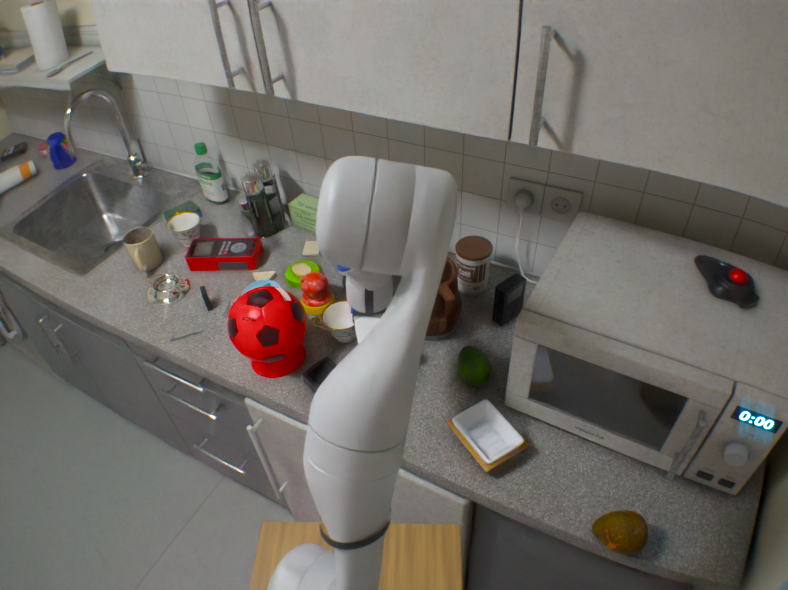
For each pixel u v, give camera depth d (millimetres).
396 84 887
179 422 1731
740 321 892
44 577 1703
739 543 863
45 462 2078
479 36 772
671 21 634
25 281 1504
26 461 2076
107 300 1415
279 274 1455
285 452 1324
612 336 887
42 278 1498
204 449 1672
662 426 922
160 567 1774
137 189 1839
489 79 807
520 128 833
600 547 906
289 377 1199
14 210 1783
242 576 1753
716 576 826
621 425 963
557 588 1195
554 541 1053
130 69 1173
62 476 2033
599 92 742
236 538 1850
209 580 1743
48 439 2161
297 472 1375
